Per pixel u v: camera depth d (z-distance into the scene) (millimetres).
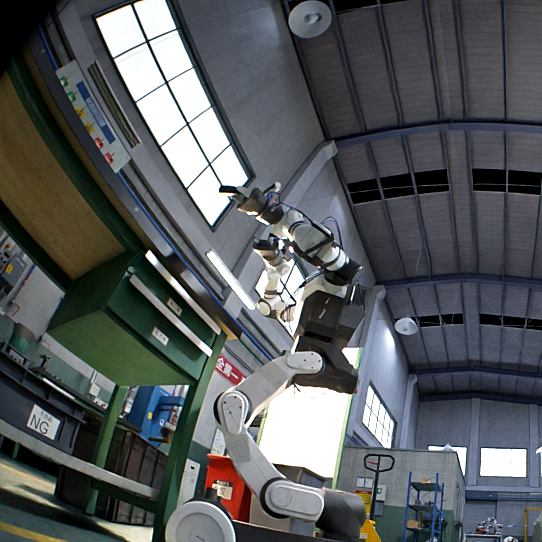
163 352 810
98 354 783
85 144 322
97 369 893
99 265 691
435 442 21163
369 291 1486
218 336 1064
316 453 2149
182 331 852
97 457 913
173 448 888
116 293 601
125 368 877
